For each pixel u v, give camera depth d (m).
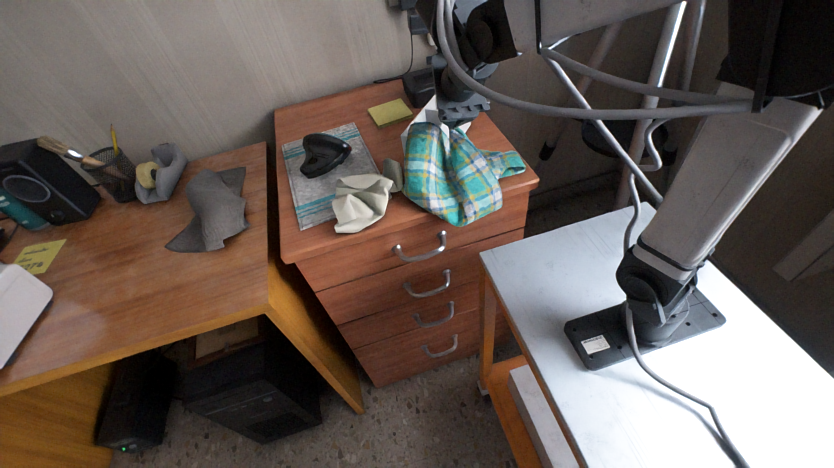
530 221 1.594
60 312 0.642
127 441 1.088
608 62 1.212
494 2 0.350
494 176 0.667
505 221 0.763
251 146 0.919
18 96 0.825
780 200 1.013
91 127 0.912
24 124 0.867
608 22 0.295
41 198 0.742
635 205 0.429
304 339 0.766
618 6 0.279
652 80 0.738
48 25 0.755
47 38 0.769
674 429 0.413
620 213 0.627
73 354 0.582
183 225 0.754
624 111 0.248
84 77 0.835
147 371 1.194
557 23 0.322
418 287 0.846
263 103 0.989
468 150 0.666
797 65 0.207
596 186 1.652
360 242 0.682
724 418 0.414
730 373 0.444
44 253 0.750
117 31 0.794
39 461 0.960
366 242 0.687
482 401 1.140
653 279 0.391
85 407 1.132
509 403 0.922
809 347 1.050
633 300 0.414
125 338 0.590
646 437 0.412
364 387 1.214
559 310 0.525
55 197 0.747
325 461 1.086
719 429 0.402
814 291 0.998
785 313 1.093
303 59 0.940
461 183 0.662
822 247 0.818
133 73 0.856
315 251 0.648
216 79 0.915
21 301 0.607
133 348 0.589
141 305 0.630
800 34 0.199
